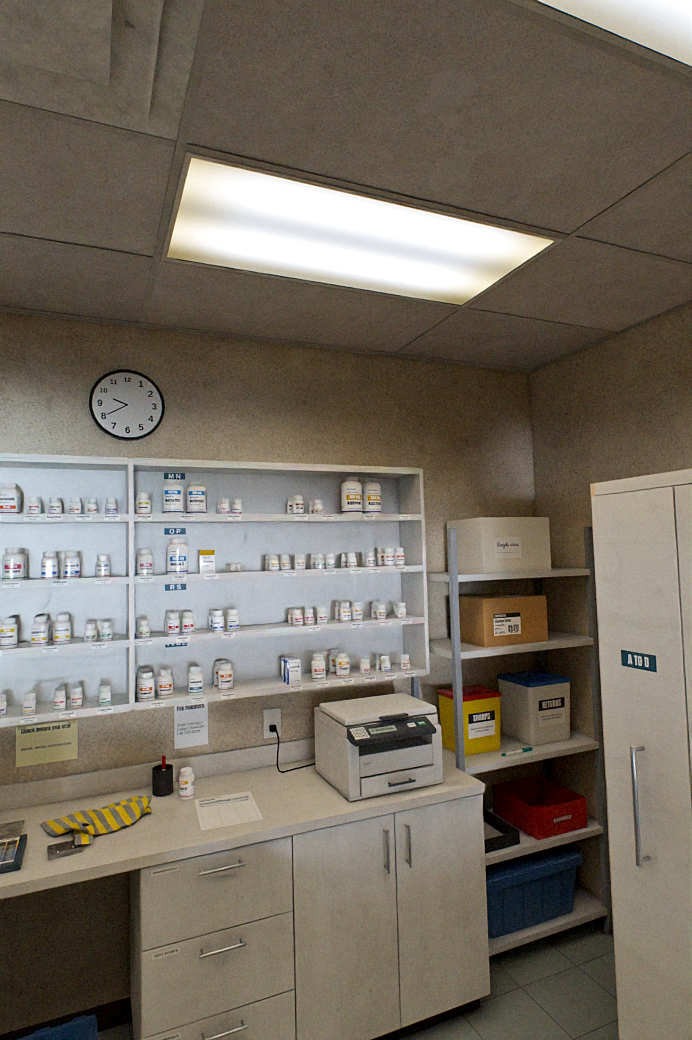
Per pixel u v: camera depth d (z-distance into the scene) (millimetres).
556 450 3254
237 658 2690
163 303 2398
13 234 1856
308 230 1878
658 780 1774
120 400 2544
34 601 2388
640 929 1833
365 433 3019
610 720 1938
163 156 1521
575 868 2875
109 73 1222
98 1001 2387
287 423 2859
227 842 2014
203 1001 1962
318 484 2898
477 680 3184
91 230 1854
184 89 1300
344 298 2398
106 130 1415
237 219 1806
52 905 2346
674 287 2380
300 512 2640
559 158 1570
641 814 1829
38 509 2243
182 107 1352
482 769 2673
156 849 1951
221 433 2731
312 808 2232
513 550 2872
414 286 2296
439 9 1128
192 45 1189
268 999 2044
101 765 2447
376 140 1483
